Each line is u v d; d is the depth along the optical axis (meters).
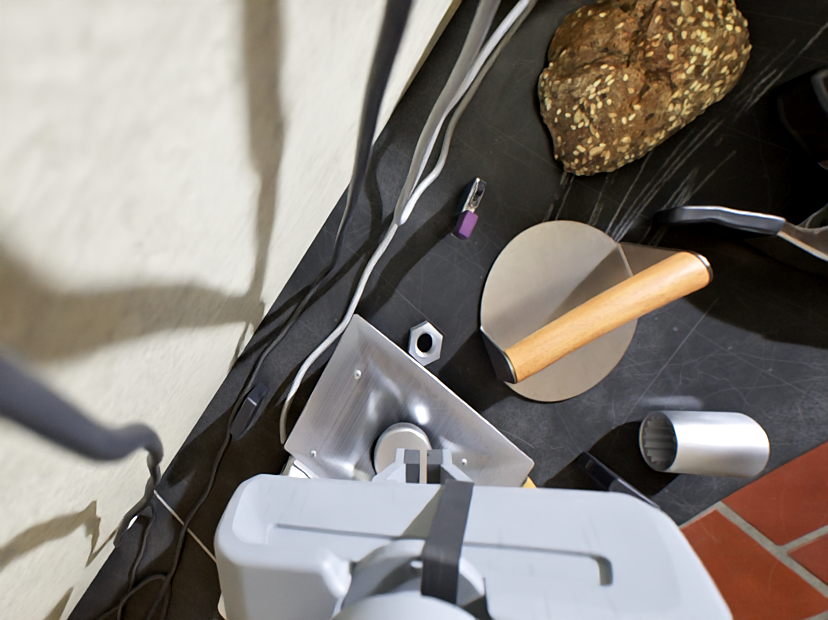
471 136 0.361
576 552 0.146
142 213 0.105
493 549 0.162
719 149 0.298
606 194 0.327
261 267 0.281
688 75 0.273
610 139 0.300
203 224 0.145
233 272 0.223
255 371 0.477
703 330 0.317
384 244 0.398
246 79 0.106
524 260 0.359
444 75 0.360
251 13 0.088
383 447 0.345
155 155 0.093
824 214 0.284
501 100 0.346
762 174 0.293
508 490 0.183
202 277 0.182
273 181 0.184
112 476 0.275
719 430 0.297
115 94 0.070
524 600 0.136
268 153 0.156
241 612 0.195
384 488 0.212
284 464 0.489
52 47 0.054
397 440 0.340
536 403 0.376
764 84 0.286
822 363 0.299
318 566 0.168
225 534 0.204
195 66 0.084
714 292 0.311
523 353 0.313
